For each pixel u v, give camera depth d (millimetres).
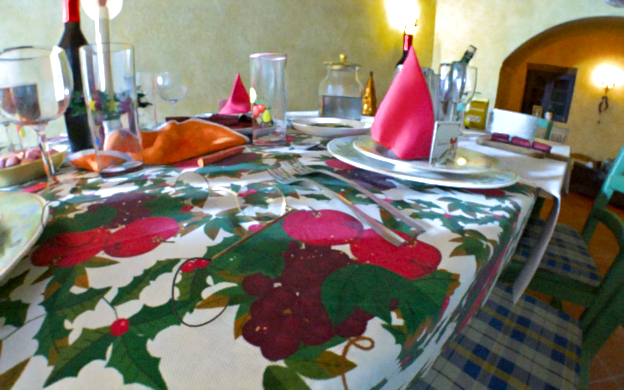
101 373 67
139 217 180
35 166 236
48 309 86
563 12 1511
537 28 1739
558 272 543
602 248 1400
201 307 107
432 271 134
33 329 74
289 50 1667
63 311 87
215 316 100
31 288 94
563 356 296
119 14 982
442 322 134
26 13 698
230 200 220
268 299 116
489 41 2144
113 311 95
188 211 196
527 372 287
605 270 1159
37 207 138
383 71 2294
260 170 304
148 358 78
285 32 1597
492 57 2172
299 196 235
